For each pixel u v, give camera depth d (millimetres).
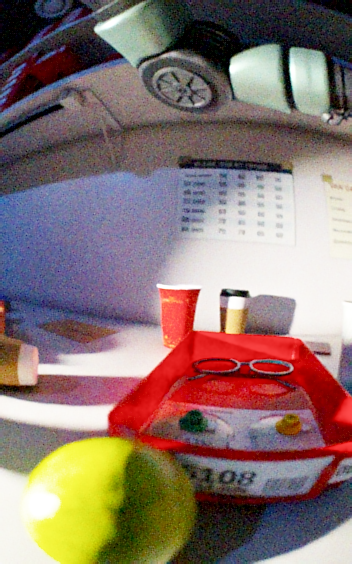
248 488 80
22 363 188
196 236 564
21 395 182
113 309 619
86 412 183
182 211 572
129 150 611
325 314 485
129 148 611
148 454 69
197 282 565
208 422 156
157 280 589
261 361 271
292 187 503
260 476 79
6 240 739
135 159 606
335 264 478
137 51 128
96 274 632
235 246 543
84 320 557
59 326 466
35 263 693
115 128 599
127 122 577
